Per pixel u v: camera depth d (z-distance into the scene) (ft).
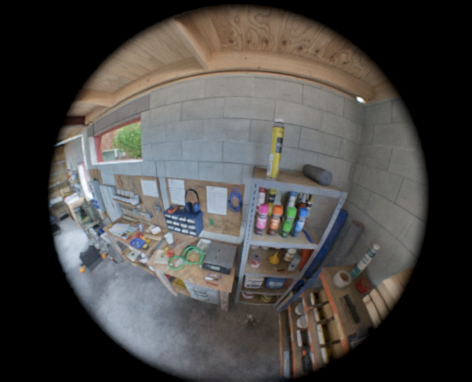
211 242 4.445
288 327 2.893
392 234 1.292
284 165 3.184
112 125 3.392
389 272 1.071
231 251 3.951
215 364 1.691
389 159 1.473
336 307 1.288
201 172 3.617
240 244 4.562
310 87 2.172
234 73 2.334
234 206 3.851
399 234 1.105
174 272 2.961
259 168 3.117
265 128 2.874
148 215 4.521
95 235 4.421
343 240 2.486
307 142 2.825
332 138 2.623
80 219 4.247
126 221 4.657
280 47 1.556
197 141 3.248
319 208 3.510
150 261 3.086
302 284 4.355
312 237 2.591
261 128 2.890
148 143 3.444
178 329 2.716
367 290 1.253
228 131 3.038
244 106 2.706
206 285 2.771
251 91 2.505
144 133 3.305
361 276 1.739
